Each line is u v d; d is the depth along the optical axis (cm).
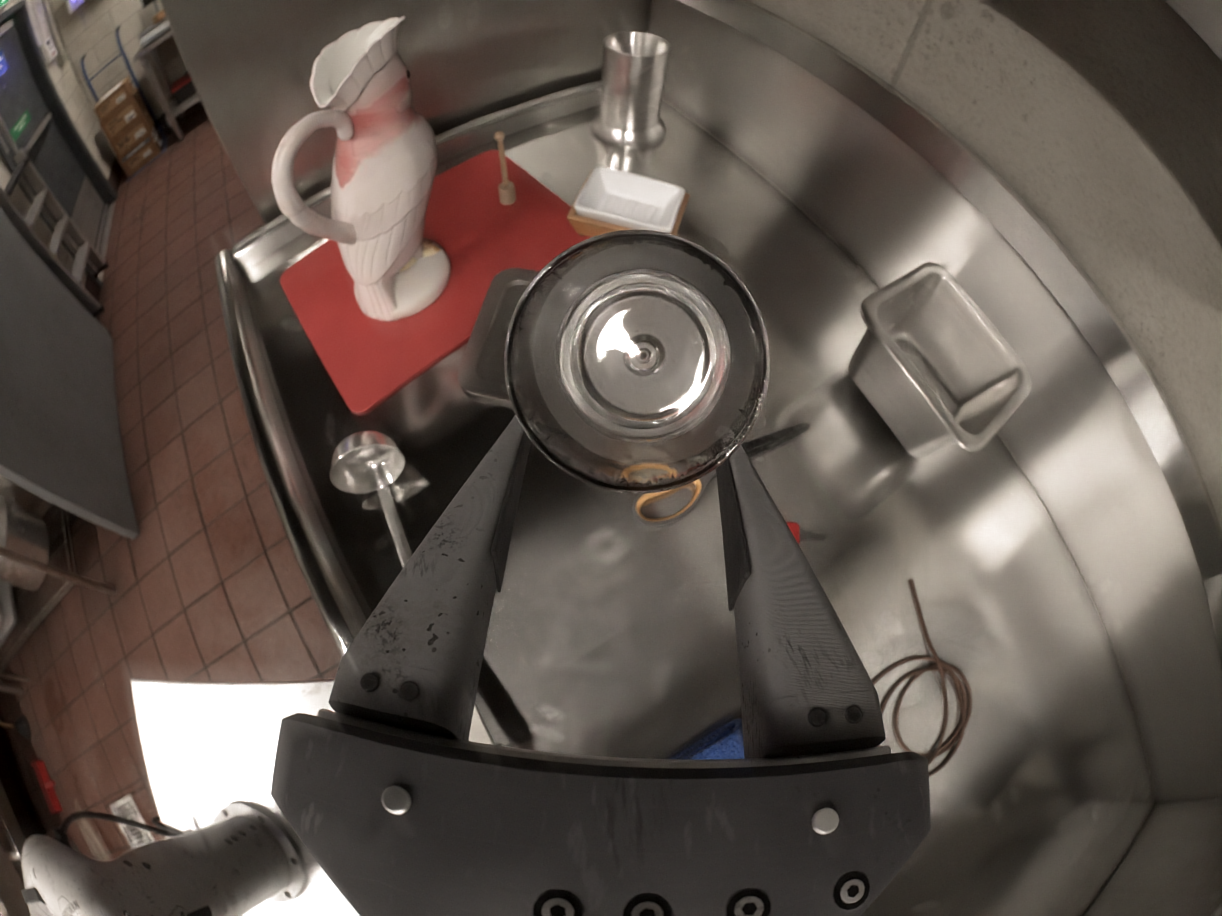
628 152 66.0
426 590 11.9
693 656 43.5
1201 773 23.2
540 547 46.2
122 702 103.0
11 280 71.4
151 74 148.0
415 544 45.5
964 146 38.3
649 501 48.3
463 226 58.7
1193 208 18.1
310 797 7.1
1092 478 41.9
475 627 11.9
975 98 34.2
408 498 47.0
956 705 42.1
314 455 47.8
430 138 41.4
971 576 47.2
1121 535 39.6
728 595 15.1
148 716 37.0
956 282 45.7
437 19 46.3
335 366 51.0
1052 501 49.1
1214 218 16.1
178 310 157.6
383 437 43.3
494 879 6.6
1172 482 29.2
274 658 118.4
